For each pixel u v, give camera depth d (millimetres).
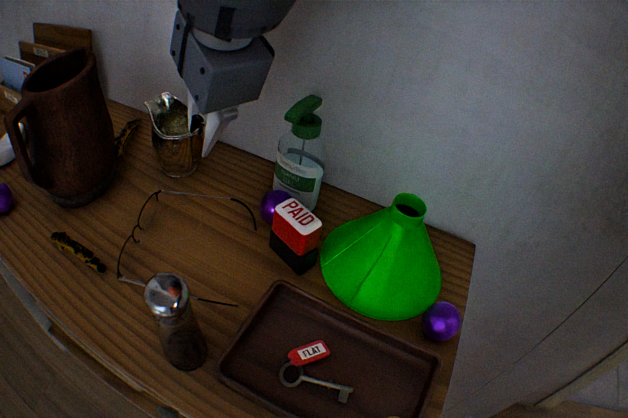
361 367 349
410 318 407
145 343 321
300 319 375
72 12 498
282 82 466
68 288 334
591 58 304
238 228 449
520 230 473
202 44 287
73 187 381
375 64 409
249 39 301
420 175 481
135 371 298
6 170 420
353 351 360
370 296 396
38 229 371
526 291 534
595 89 322
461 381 762
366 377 342
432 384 328
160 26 467
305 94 466
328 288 416
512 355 645
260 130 527
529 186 429
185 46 299
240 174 516
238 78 306
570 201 416
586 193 400
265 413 303
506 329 604
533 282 518
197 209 457
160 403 810
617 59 289
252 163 537
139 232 412
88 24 505
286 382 317
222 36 254
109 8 471
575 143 370
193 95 321
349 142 489
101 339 308
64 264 352
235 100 333
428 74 394
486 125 405
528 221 459
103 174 417
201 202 466
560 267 482
